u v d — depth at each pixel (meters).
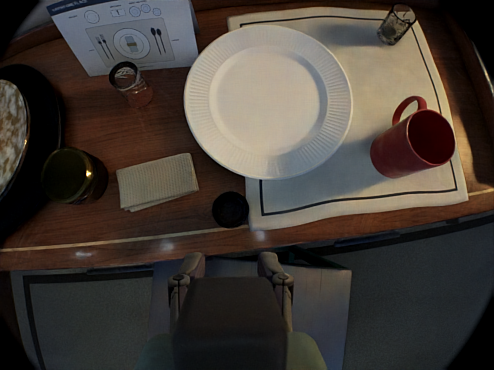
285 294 0.112
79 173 0.328
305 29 0.423
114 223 0.375
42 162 0.384
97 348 1.152
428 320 1.170
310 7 0.431
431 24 0.432
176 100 0.404
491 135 0.387
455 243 1.228
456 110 0.404
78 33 0.329
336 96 0.387
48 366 1.127
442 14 0.432
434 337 1.155
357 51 0.418
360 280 1.205
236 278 0.064
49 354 1.139
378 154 0.364
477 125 0.400
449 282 1.197
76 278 1.203
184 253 0.369
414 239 1.232
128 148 0.392
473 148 0.394
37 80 0.406
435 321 1.168
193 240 0.372
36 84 0.407
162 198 0.369
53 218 0.376
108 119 0.399
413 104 0.404
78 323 1.169
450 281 1.198
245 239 0.372
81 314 1.177
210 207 0.379
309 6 0.432
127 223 0.375
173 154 0.391
